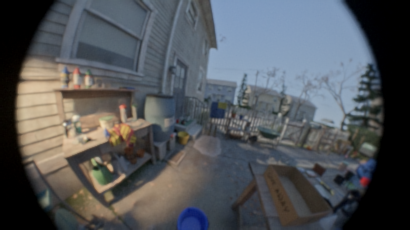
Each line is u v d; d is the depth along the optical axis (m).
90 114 0.569
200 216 0.494
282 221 0.130
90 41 0.387
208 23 3.091
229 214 0.581
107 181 0.440
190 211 0.519
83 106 0.483
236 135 2.615
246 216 0.530
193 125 2.881
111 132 0.603
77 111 0.427
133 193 0.639
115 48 0.708
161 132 1.246
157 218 0.468
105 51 0.743
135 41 0.934
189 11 1.821
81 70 0.381
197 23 2.476
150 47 1.159
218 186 0.978
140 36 0.910
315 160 1.189
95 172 0.402
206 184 1.005
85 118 0.491
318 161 1.112
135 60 1.033
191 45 2.590
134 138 0.769
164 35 1.341
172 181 0.976
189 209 0.517
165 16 1.125
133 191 0.663
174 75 2.116
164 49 1.503
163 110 1.188
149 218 0.444
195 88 4.075
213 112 2.881
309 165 1.091
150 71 1.361
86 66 0.416
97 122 0.627
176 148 1.734
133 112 1.117
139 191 0.694
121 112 0.939
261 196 0.289
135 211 0.459
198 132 2.545
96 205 0.302
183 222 0.480
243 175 1.177
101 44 0.517
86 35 0.318
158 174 1.036
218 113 2.814
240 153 1.847
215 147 2.049
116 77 0.804
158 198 0.688
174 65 1.991
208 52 5.066
